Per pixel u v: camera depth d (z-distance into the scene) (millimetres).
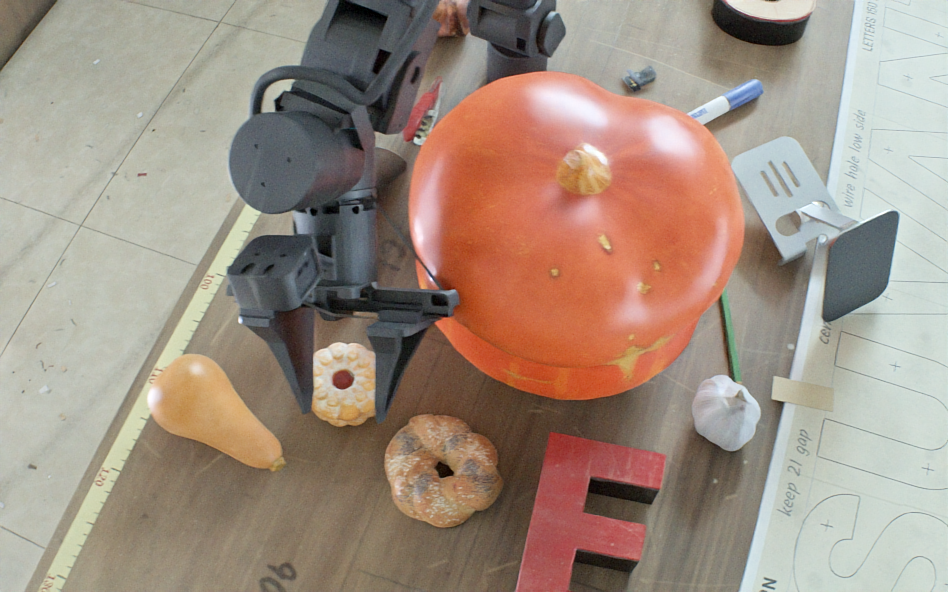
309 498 751
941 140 940
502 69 930
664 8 1034
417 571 722
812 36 1019
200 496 750
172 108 1998
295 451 771
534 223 648
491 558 728
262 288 572
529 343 653
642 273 650
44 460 1591
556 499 712
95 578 712
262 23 2127
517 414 790
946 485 750
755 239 879
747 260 868
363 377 774
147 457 765
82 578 711
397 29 593
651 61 992
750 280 857
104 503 744
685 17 1028
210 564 721
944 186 909
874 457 764
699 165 671
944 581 708
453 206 680
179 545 728
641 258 650
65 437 1614
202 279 852
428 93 918
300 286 583
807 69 992
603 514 747
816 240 880
